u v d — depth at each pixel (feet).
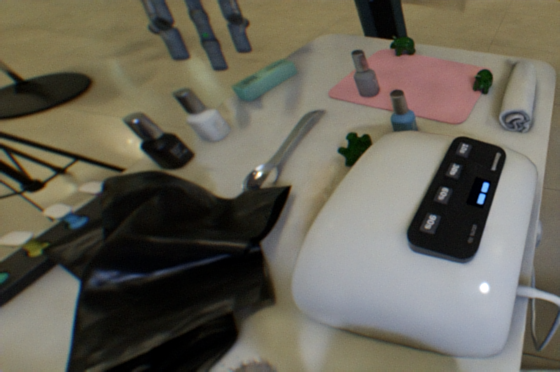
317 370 0.847
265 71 1.708
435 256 0.798
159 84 5.581
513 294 0.841
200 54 6.363
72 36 6.575
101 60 6.009
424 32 7.653
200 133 1.384
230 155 1.370
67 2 7.698
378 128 1.550
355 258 0.811
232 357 0.856
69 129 4.680
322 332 0.911
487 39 7.580
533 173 1.096
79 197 3.875
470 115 1.664
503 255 0.837
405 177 0.951
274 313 0.939
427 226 0.810
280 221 1.157
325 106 1.648
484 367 0.873
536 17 8.712
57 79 5.338
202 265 0.986
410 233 0.797
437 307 0.778
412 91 1.771
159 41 6.633
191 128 1.475
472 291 0.786
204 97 5.395
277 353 0.869
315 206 1.208
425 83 1.835
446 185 0.919
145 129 1.184
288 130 1.503
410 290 0.785
